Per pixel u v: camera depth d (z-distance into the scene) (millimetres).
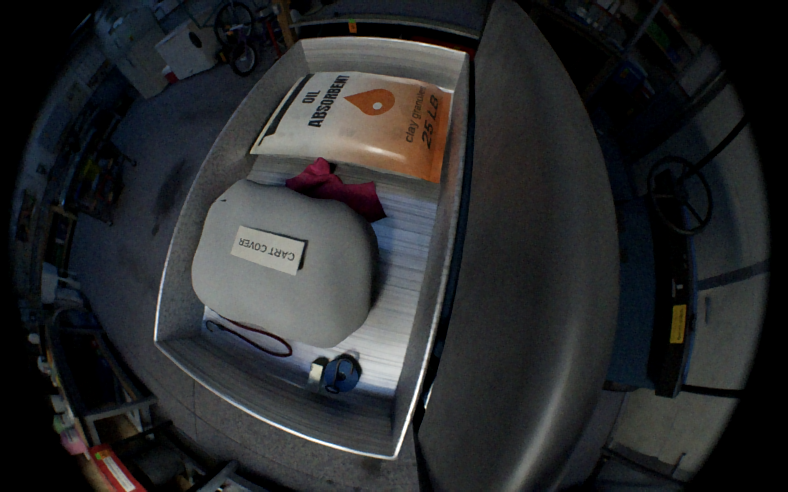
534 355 111
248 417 864
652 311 495
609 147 1380
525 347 122
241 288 304
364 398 456
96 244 1068
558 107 137
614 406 824
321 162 526
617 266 102
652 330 463
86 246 1053
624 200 812
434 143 544
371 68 654
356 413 408
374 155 497
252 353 472
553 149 135
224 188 501
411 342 462
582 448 758
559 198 125
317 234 325
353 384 443
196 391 869
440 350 479
